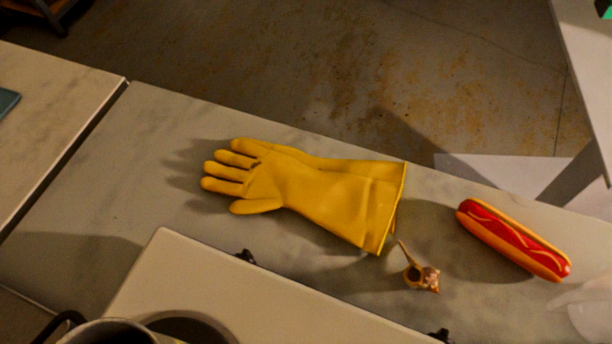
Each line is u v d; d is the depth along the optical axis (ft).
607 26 2.393
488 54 6.161
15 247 1.936
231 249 1.834
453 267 1.705
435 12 6.732
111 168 2.120
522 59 6.053
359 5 6.985
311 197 1.872
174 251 1.637
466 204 1.736
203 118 2.233
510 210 1.809
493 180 5.048
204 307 1.513
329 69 6.288
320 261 1.770
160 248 1.649
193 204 1.968
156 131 2.218
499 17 6.543
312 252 1.794
